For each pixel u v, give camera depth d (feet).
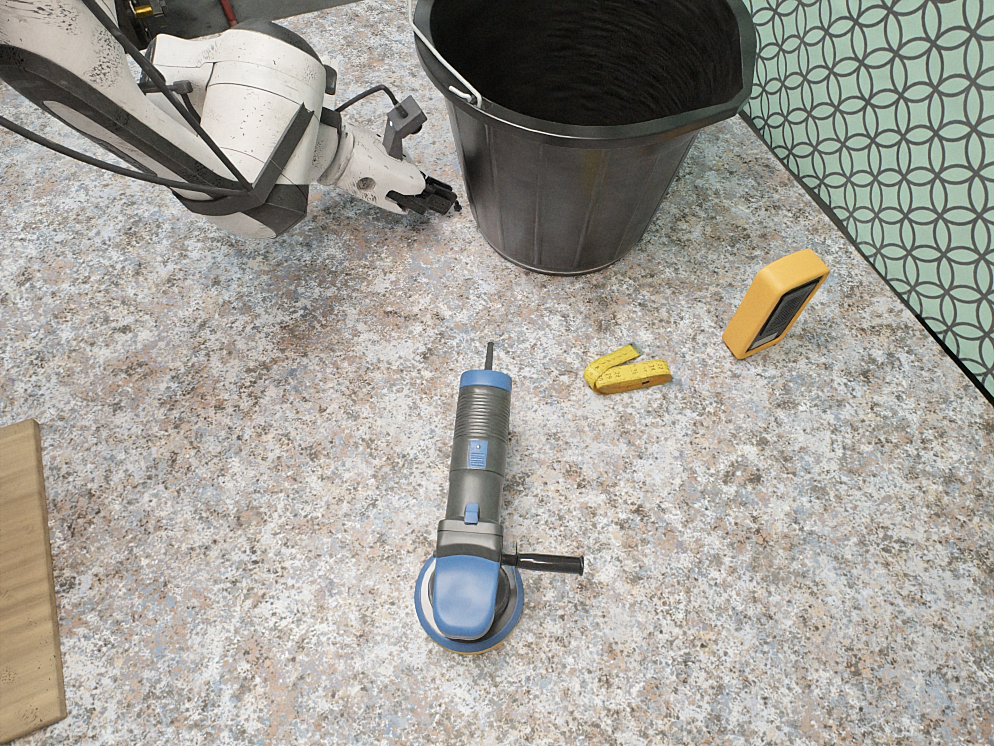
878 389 2.495
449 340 2.567
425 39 2.058
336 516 2.219
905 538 2.217
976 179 2.257
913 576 2.156
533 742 1.905
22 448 2.270
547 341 2.573
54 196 2.893
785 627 2.071
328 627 2.047
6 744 1.879
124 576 2.111
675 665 2.012
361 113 3.189
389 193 2.510
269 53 1.815
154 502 2.231
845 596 2.121
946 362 2.559
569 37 2.675
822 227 2.886
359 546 2.171
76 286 2.660
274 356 2.518
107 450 2.319
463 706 1.947
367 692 1.960
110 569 2.121
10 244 2.759
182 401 2.418
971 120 2.205
